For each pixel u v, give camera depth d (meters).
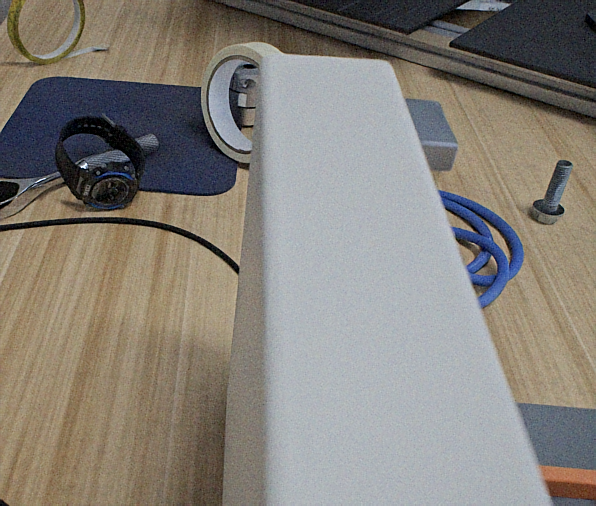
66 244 0.556
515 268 0.536
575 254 0.564
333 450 0.150
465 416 0.158
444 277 0.196
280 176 0.235
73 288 0.516
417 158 0.247
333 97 0.282
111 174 0.565
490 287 0.512
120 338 0.478
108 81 0.781
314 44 0.889
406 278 0.195
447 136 0.281
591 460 0.391
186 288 0.519
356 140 0.255
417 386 0.165
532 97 0.780
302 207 0.221
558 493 0.370
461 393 0.163
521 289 0.529
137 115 0.720
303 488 0.143
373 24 0.830
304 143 0.253
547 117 0.750
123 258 0.545
